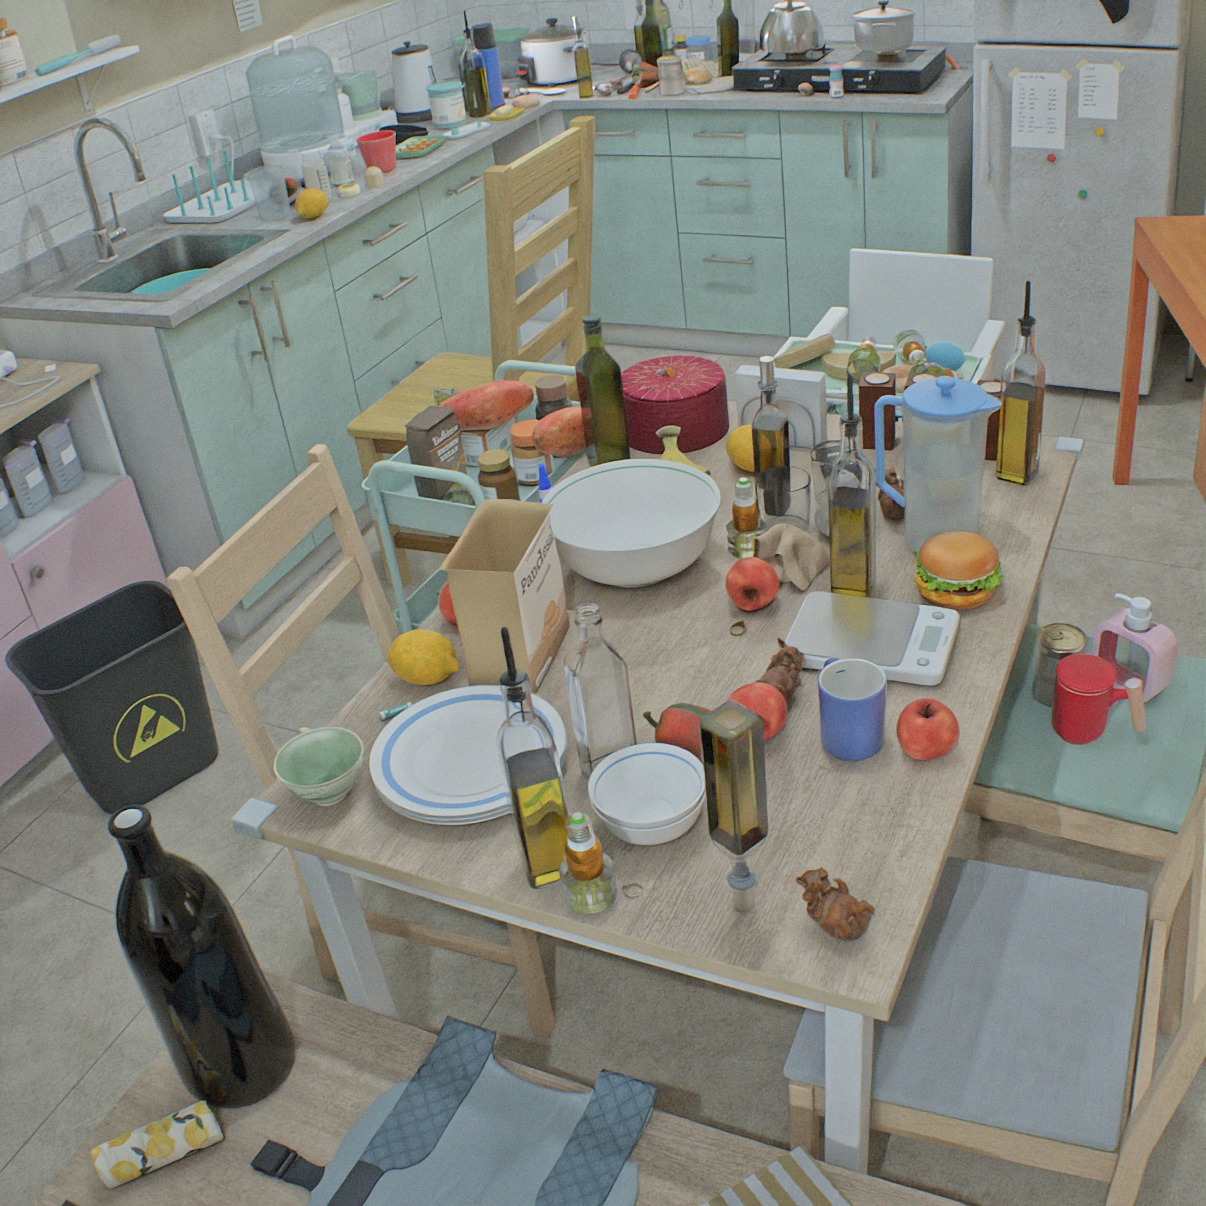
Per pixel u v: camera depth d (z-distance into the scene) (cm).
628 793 147.3
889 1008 121.9
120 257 312.0
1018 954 158.4
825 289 401.5
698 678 167.8
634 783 148.0
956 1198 178.1
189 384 284.5
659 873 139.7
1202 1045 121.1
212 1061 146.5
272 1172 143.4
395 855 146.4
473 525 169.7
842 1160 145.6
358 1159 144.0
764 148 384.3
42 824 270.0
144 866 135.6
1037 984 154.1
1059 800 182.1
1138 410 371.7
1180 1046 122.6
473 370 330.1
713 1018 211.1
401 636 171.4
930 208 372.3
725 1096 198.0
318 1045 159.9
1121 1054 144.3
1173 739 187.9
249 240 314.2
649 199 410.5
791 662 160.2
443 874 143.1
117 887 251.6
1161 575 301.1
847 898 127.9
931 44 396.4
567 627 179.3
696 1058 204.7
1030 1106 140.3
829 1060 135.7
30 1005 227.0
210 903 140.3
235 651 317.9
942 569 171.0
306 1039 160.8
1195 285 262.3
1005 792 187.1
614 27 440.3
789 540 180.8
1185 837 154.5
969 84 375.6
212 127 346.1
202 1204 141.5
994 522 191.1
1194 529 315.9
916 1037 150.3
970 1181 180.1
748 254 406.3
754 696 152.0
